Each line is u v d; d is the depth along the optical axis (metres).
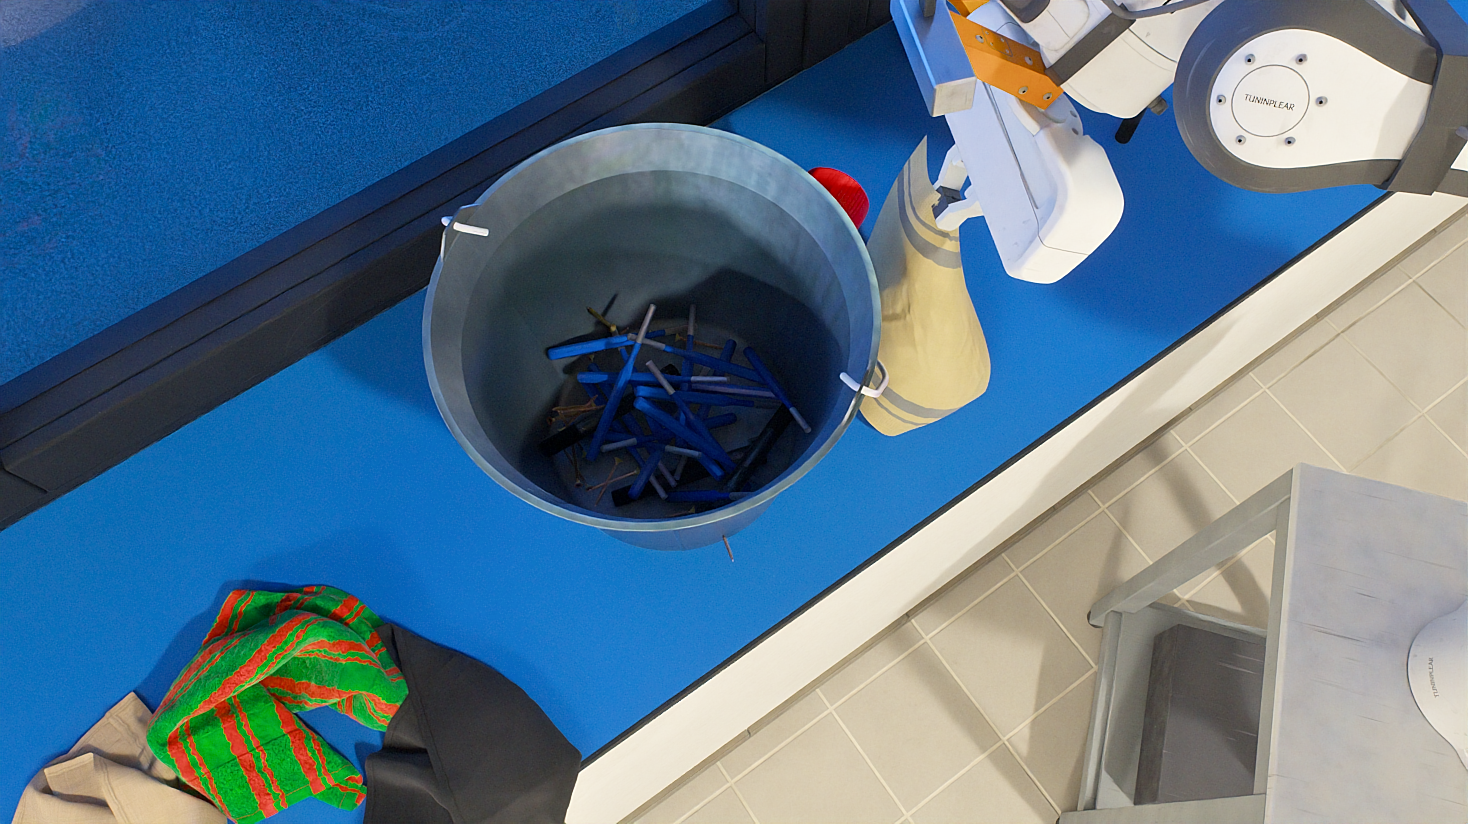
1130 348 0.987
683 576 0.906
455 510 0.929
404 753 0.847
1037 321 0.998
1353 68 0.467
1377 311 2.058
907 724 1.766
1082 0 0.598
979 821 1.709
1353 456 1.944
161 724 0.808
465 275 0.773
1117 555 1.875
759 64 1.012
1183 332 0.993
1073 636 1.821
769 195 0.809
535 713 0.847
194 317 0.883
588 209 0.840
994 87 0.697
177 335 0.877
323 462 0.946
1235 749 1.510
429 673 0.858
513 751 0.833
